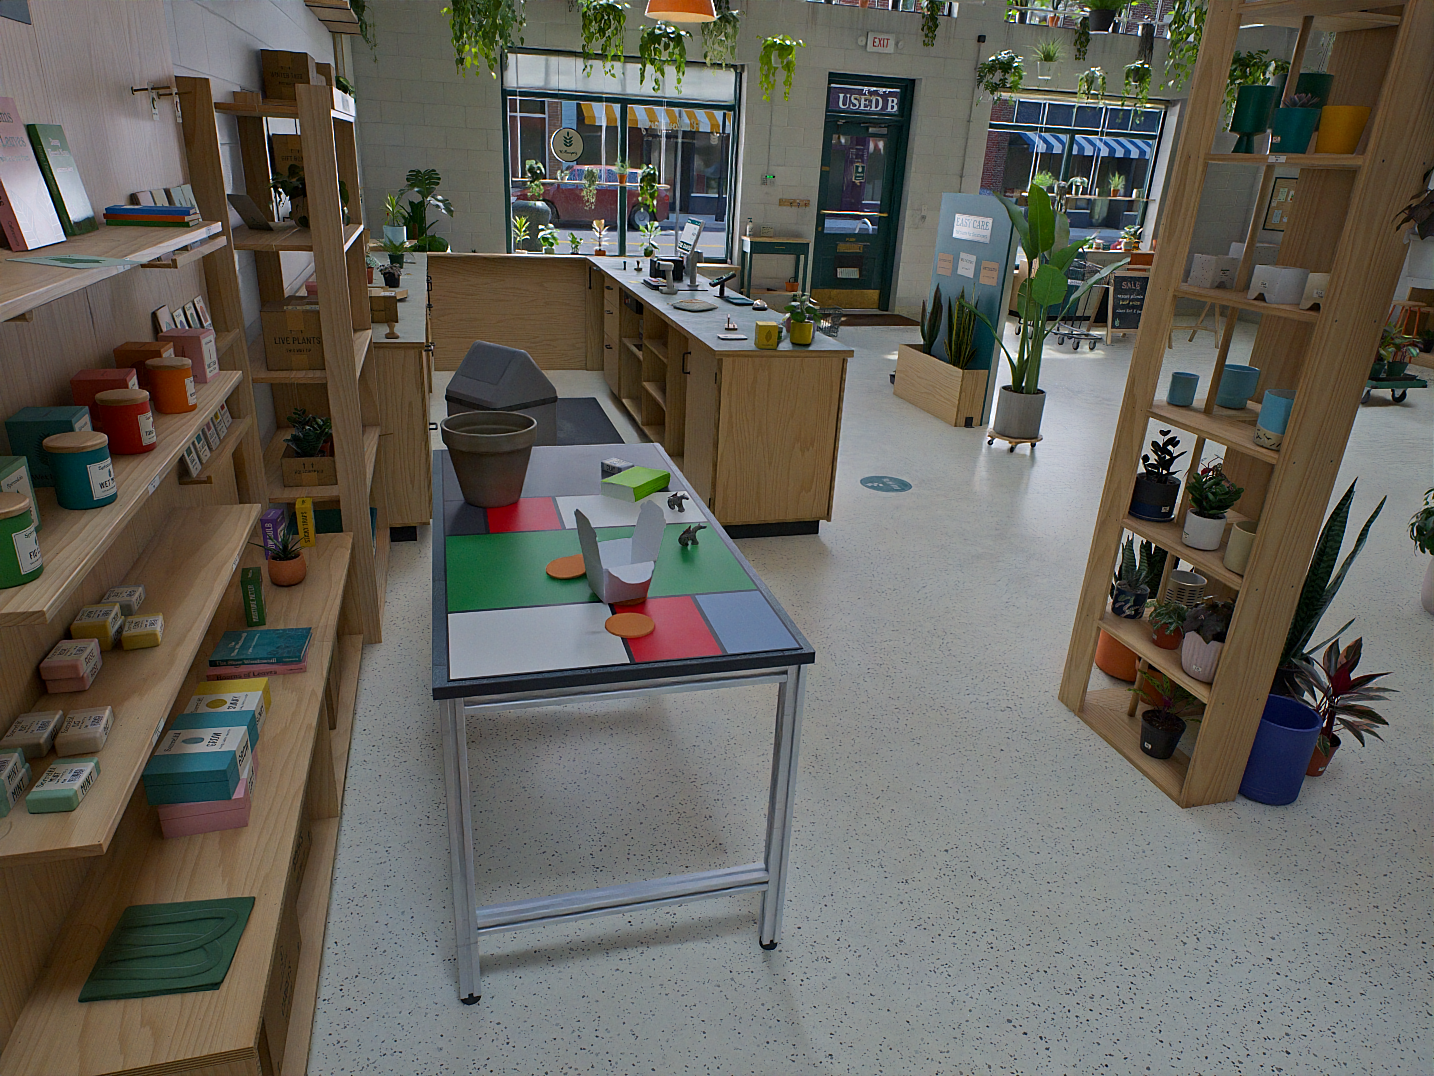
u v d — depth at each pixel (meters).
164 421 1.778
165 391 1.806
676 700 3.102
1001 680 3.331
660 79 10.031
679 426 5.222
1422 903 2.386
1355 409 2.302
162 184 2.341
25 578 1.120
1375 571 4.468
